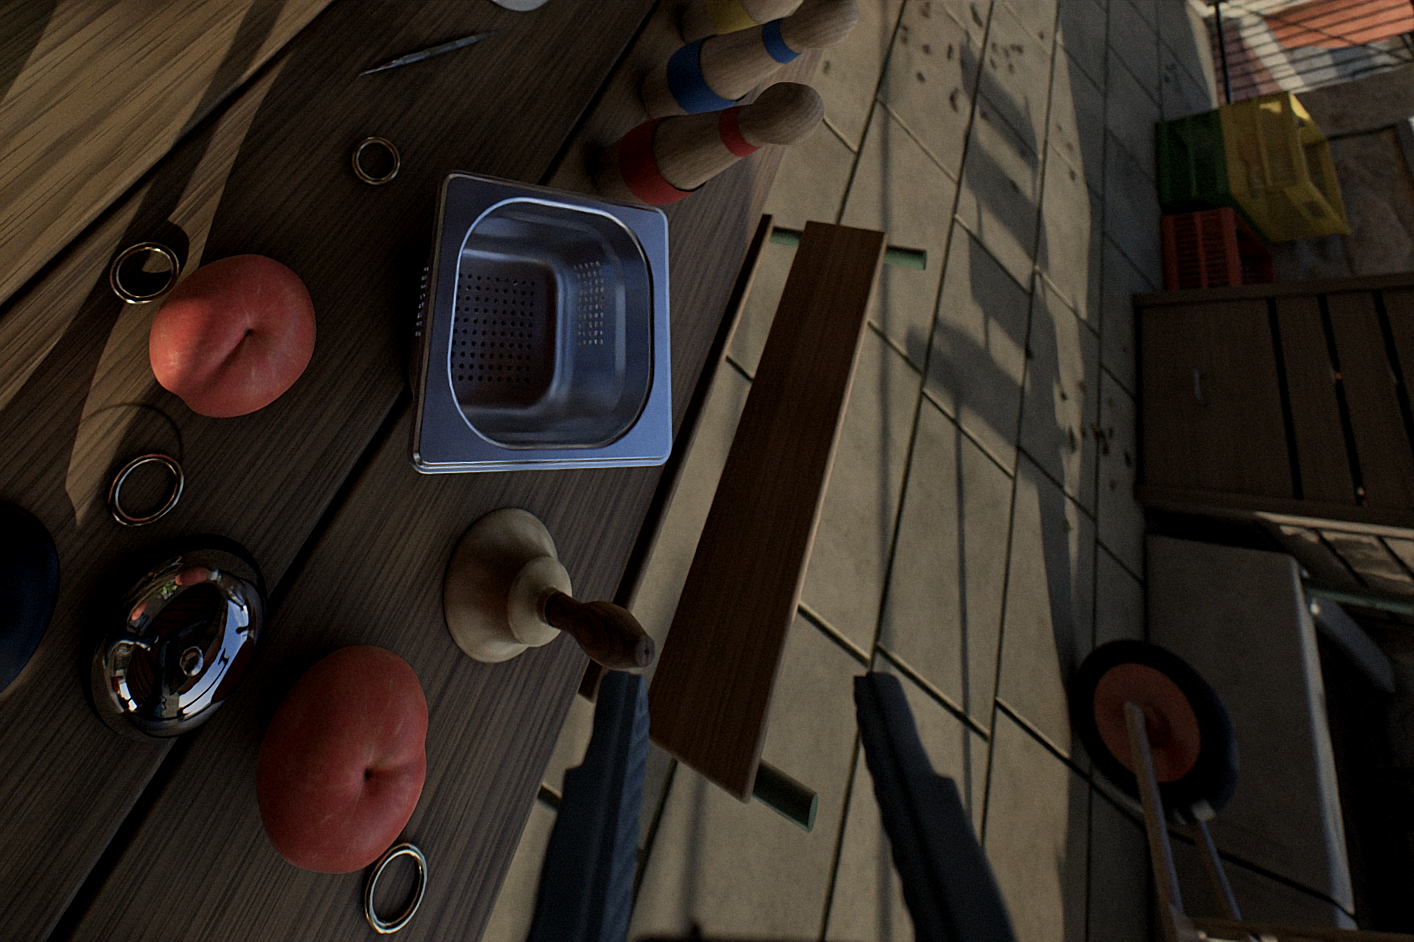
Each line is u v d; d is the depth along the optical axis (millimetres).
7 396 371
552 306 555
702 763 453
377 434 471
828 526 1582
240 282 384
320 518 443
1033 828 1615
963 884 125
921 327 1983
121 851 341
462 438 388
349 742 343
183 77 467
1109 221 2840
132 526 378
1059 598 1924
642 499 545
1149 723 1671
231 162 466
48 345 387
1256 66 4799
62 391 384
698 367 613
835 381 602
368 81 536
